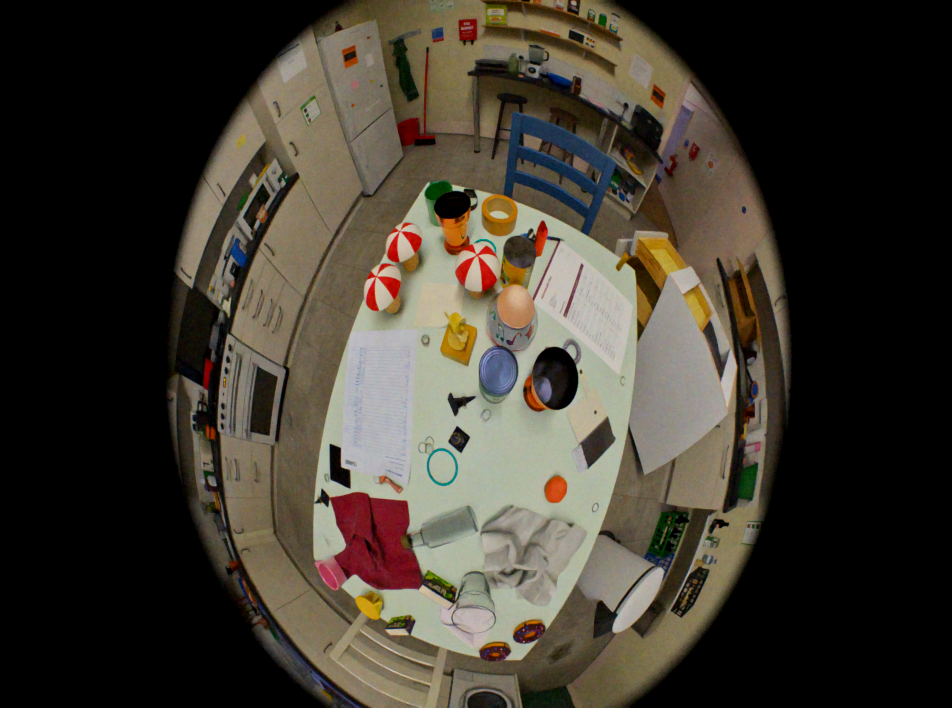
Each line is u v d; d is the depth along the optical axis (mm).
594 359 501
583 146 482
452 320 414
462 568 397
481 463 456
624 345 507
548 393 471
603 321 521
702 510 533
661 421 781
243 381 630
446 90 1311
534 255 447
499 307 434
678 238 1570
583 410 472
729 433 340
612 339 511
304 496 1054
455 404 448
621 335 513
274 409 1039
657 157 696
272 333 944
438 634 327
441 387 492
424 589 320
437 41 623
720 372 455
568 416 471
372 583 349
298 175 663
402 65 828
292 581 520
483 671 666
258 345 793
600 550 822
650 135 590
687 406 557
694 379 500
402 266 562
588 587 669
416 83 1193
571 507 425
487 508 433
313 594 627
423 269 558
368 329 525
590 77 623
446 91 1325
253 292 639
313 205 986
